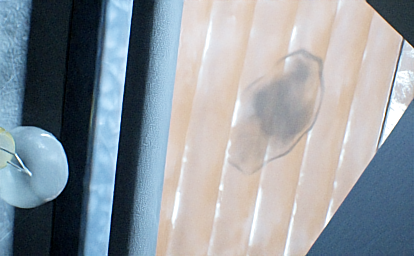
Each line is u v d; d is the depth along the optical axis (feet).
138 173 1.448
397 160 0.187
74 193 1.256
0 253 1.251
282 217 3.375
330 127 3.376
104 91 1.219
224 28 2.957
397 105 3.528
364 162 3.531
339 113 3.378
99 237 1.264
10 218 1.248
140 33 1.411
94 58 1.211
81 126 1.238
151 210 1.469
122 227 1.467
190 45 2.888
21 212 1.256
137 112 1.432
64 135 1.266
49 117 1.250
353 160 3.504
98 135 1.228
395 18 0.515
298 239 3.470
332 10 3.200
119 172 1.459
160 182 1.471
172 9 1.409
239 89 3.108
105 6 1.195
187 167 3.068
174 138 2.971
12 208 1.247
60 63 1.242
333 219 0.191
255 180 3.253
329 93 3.334
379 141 3.568
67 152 1.263
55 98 1.249
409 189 0.176
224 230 3.241
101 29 1.201
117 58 1.219
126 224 1.465
